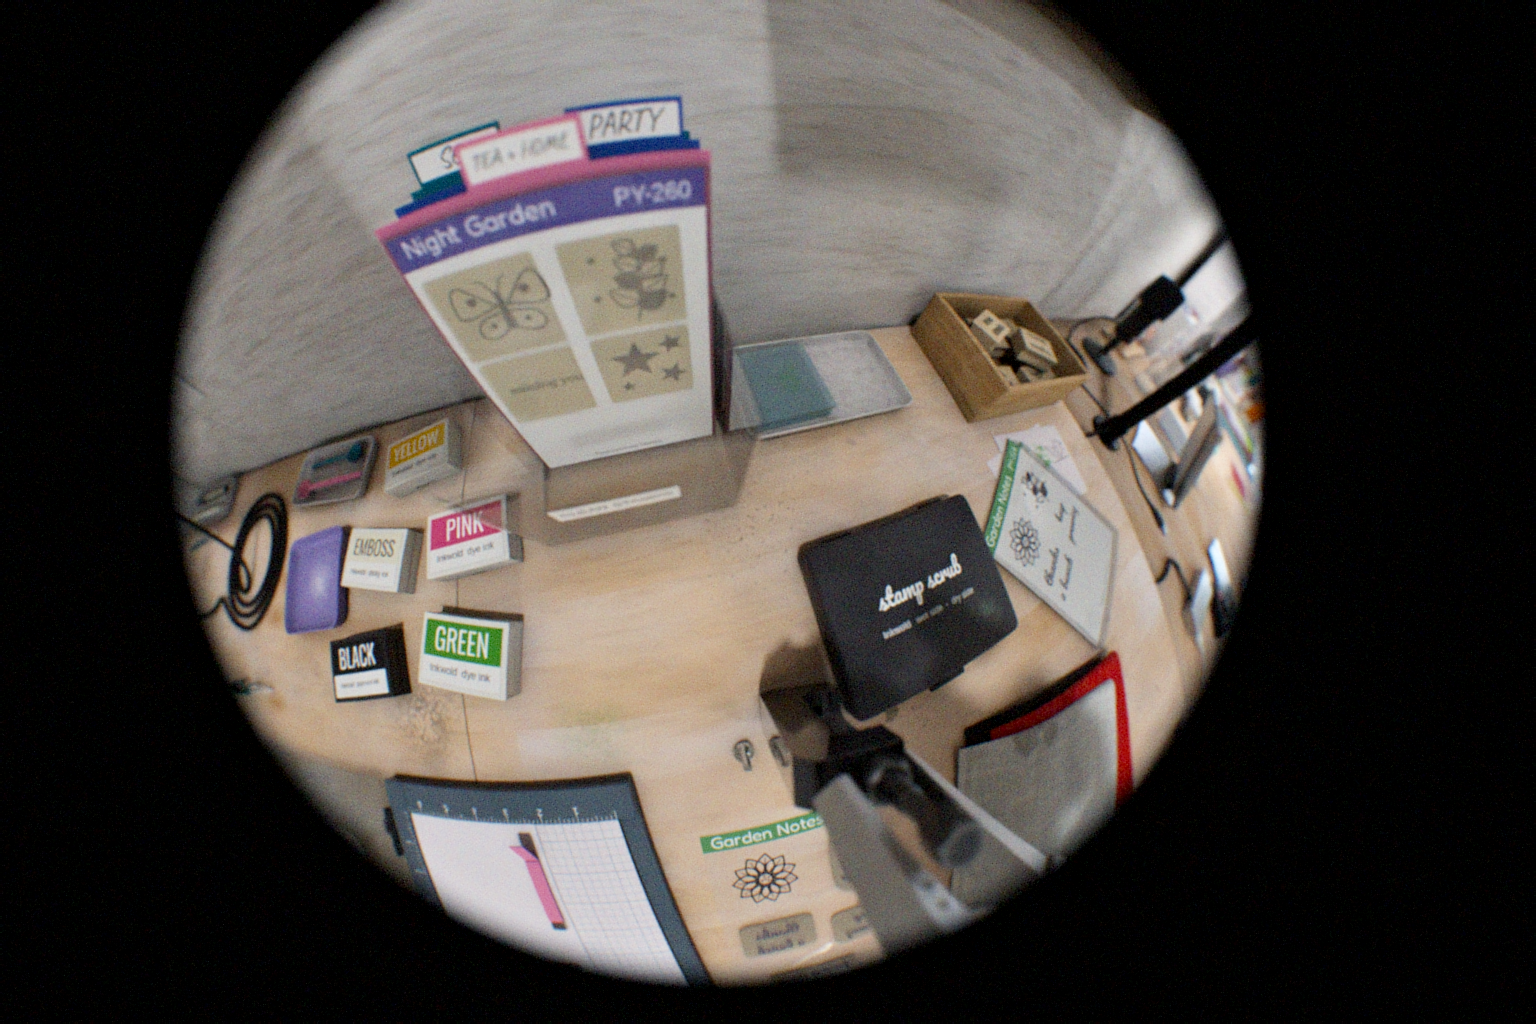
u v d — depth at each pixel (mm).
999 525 217
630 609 189
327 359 170
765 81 122
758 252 226
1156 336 371
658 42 96
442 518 191
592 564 202
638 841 110
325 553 177
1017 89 113
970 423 271
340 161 80
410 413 260
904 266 266
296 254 100
